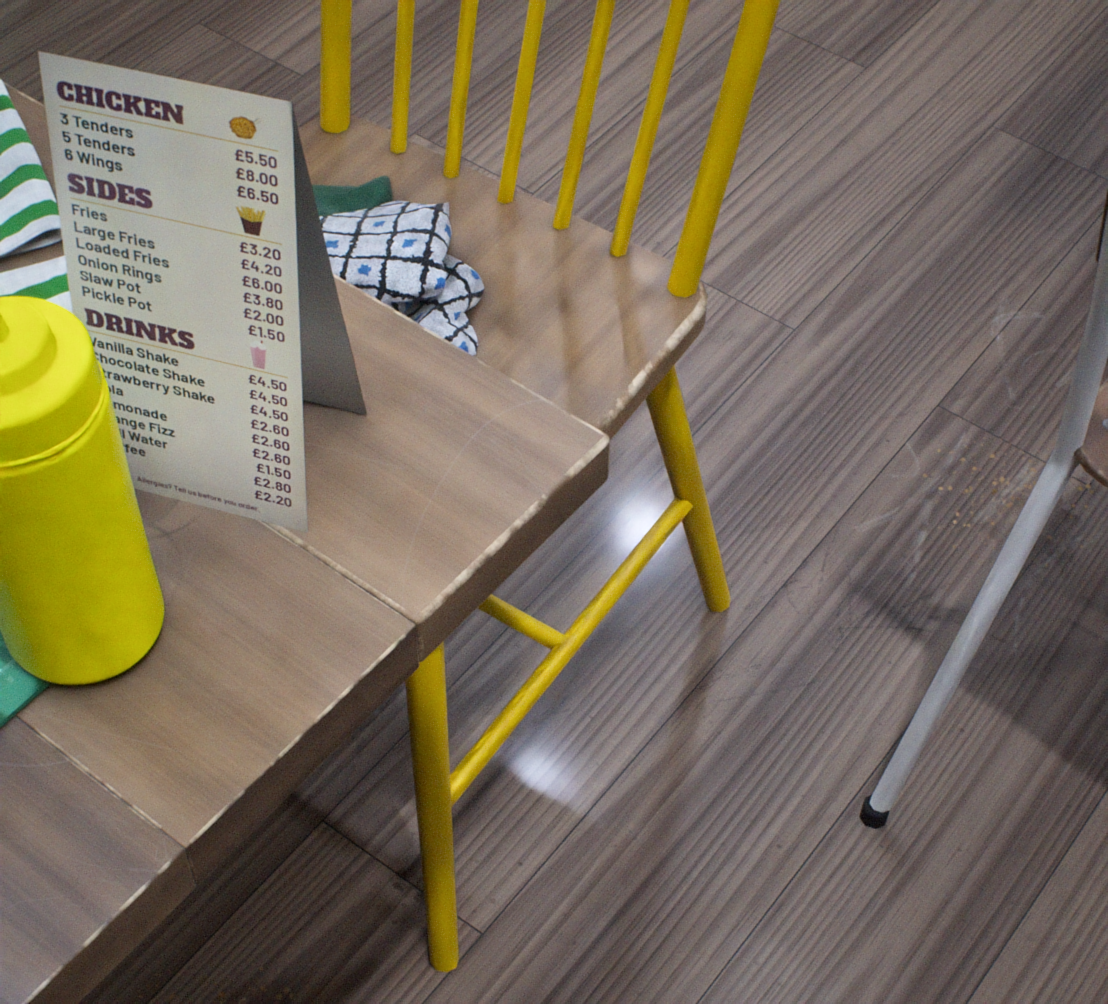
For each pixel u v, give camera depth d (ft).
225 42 7.323
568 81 7.214
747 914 5.016
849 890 5.068
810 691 5.470
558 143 6.979
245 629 2.524
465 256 4.426
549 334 4.271
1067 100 7.235
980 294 6.532
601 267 4.414
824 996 4.873
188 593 2.559
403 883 5.047
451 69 7.244
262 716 2.438
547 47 7.346
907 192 6.860
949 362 6.320
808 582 5.719
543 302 4.336
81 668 2.408
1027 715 5.436
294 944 4.926
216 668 2.483
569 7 7.517
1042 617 5.659
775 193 6.834
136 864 2.298
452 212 4.522
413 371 2.828
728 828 5.179
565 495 2.728
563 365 4.212
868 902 5.047
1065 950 4.970
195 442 2.575
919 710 4.859
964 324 6.436
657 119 4.188
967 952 4.961
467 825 5.164
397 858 5.094
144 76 2.191
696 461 4.957
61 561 2.231
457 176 4.605
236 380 2.475
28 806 2.345
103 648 2.393
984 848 5.159
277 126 2.185
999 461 6.047
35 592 2.270
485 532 2.638
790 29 7.465
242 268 2.344
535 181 6.840
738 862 5.113
